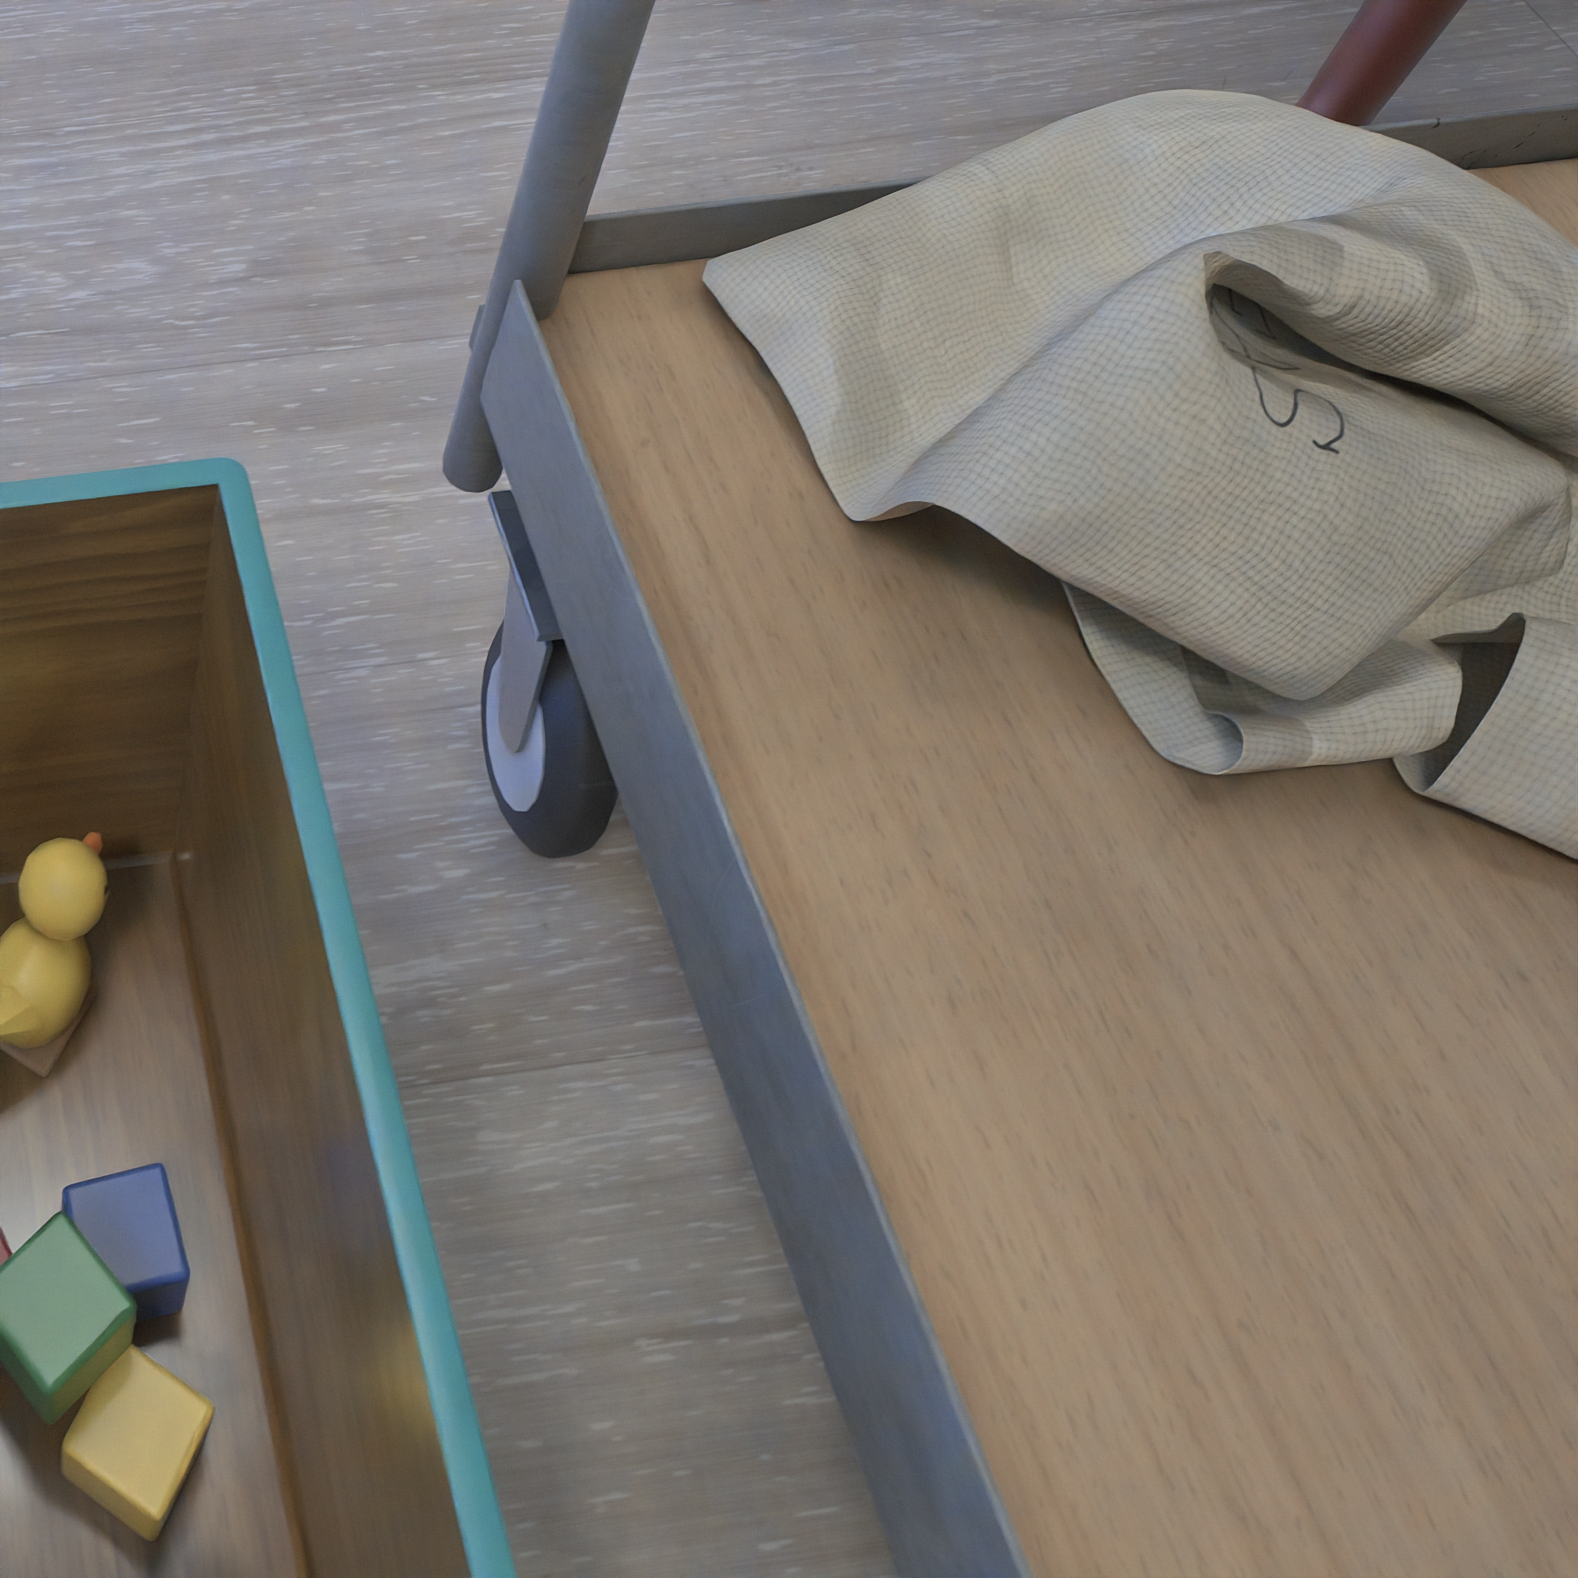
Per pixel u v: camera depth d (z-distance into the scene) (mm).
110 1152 595
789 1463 550
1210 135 506
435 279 851
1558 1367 370
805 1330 572
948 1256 383
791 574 489
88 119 921
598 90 475
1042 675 469
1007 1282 380
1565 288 419
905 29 955
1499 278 417
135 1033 619
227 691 505
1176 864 437
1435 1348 372
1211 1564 349
